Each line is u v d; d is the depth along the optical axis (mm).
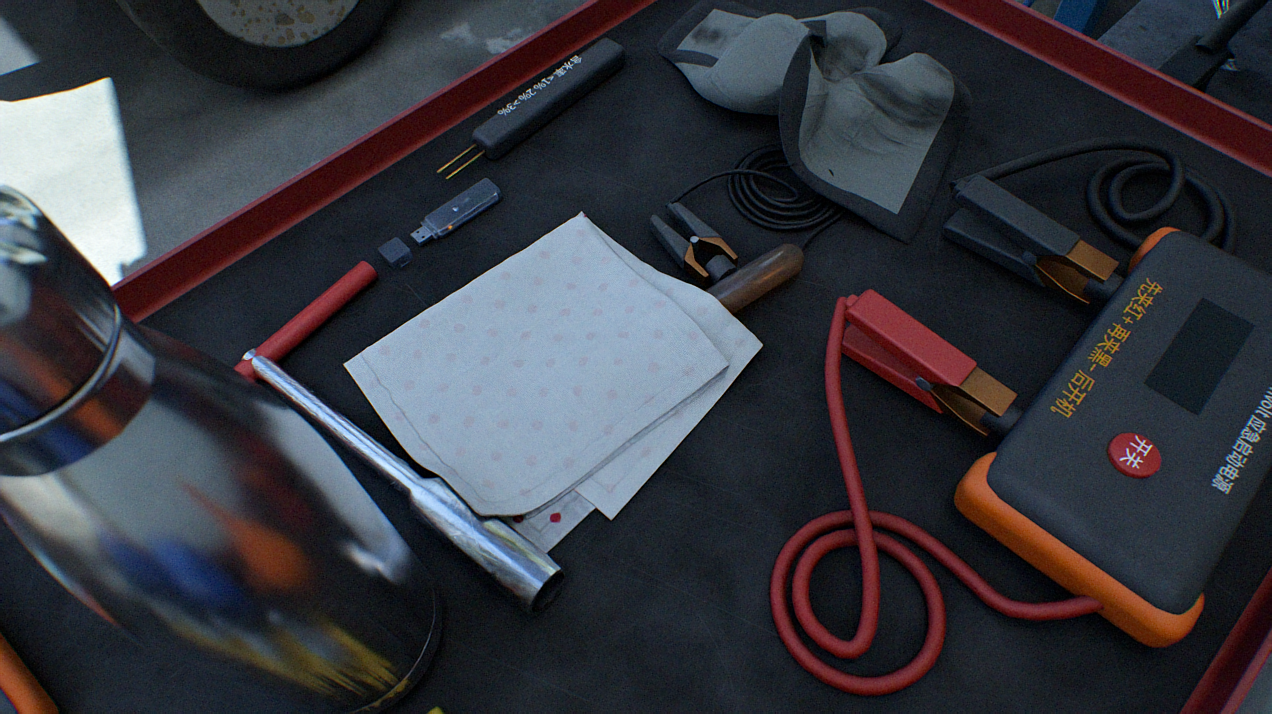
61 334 146
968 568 355
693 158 501
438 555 369
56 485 165
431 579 341
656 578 362
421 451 389
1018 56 547
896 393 410
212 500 188
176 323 440
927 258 456
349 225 476
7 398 143
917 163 490
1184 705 332
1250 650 326
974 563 363
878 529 373
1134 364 369
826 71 526
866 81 473
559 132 515
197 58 1574
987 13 557
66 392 151
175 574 191
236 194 1635
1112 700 332
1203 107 493
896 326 388
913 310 438
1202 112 495
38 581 365
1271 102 926
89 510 171
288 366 425
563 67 525
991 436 397
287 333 422
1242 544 366
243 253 467
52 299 143
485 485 377
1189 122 504
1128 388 362
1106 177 481
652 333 412
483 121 522
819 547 356
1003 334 428
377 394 412
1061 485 338
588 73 523
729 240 466
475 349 423
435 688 339
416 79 1814
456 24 1917
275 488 205
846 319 398
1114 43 985
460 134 516
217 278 457
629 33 567
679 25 568
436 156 505
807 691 336
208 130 1736
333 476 234
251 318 441
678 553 368
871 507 378
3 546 375
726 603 356
